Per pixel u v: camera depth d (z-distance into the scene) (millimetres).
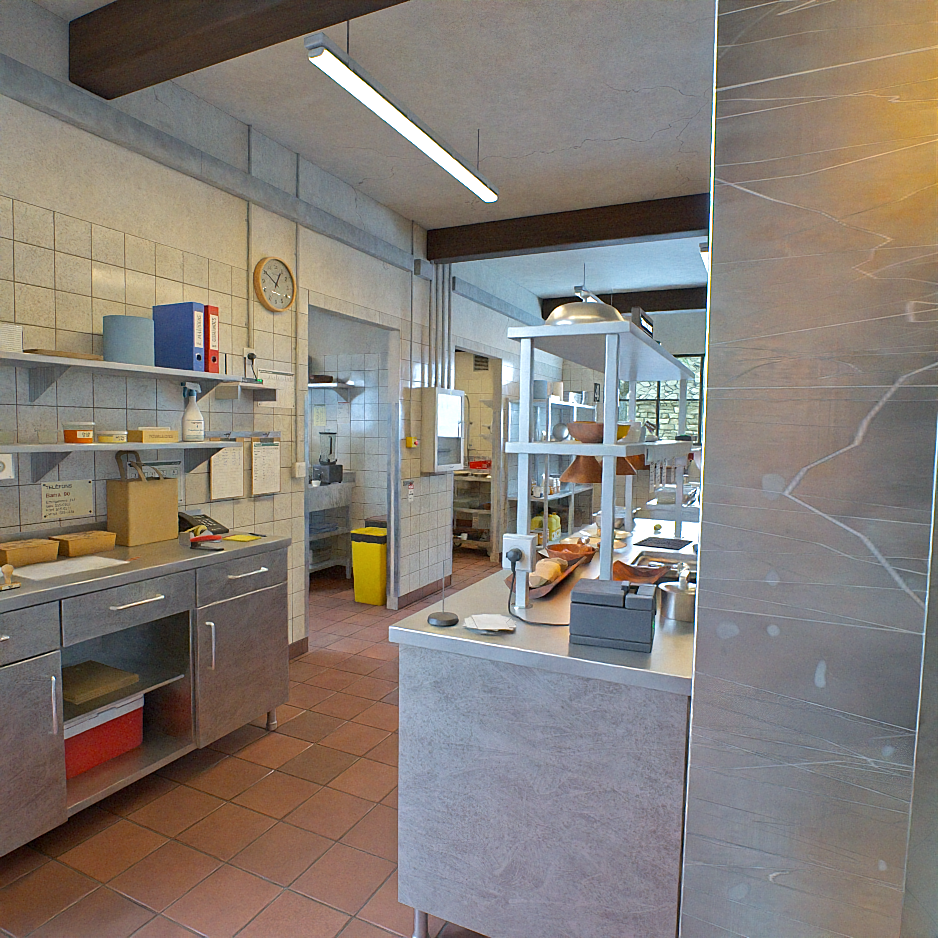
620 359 2231
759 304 126
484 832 1545
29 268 2367
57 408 2491
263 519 3555
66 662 2531
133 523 2594
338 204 4037
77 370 2471
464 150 3593
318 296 3900
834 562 123
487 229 4825
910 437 116
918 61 112
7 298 2302
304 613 3907
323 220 3818
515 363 6922
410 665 1612
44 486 2451
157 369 2556
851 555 121
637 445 1769
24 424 2378
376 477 5783
